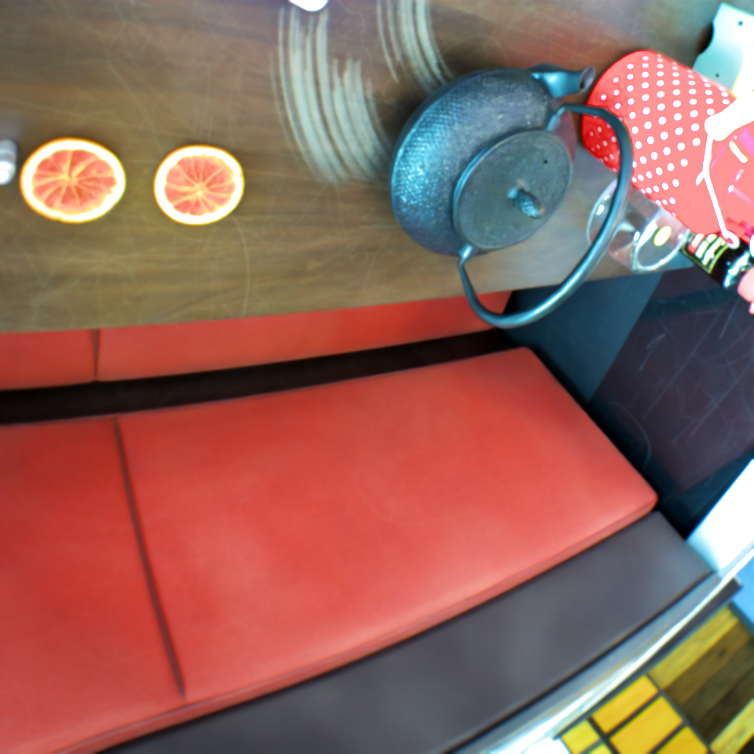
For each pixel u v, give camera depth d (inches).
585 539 30.63
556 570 29.11
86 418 25.46
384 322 38.95
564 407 39.43
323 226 18.27
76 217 13.34
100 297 14.92
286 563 23.02
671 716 75.75
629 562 30.98
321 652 20.42
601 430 40.74
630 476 35.76
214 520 23.41
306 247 18.29
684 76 20.66
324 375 37.02
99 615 17.64
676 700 79.23
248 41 14.07
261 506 25.03
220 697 17.39
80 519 20.58
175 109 13.81
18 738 13.33
